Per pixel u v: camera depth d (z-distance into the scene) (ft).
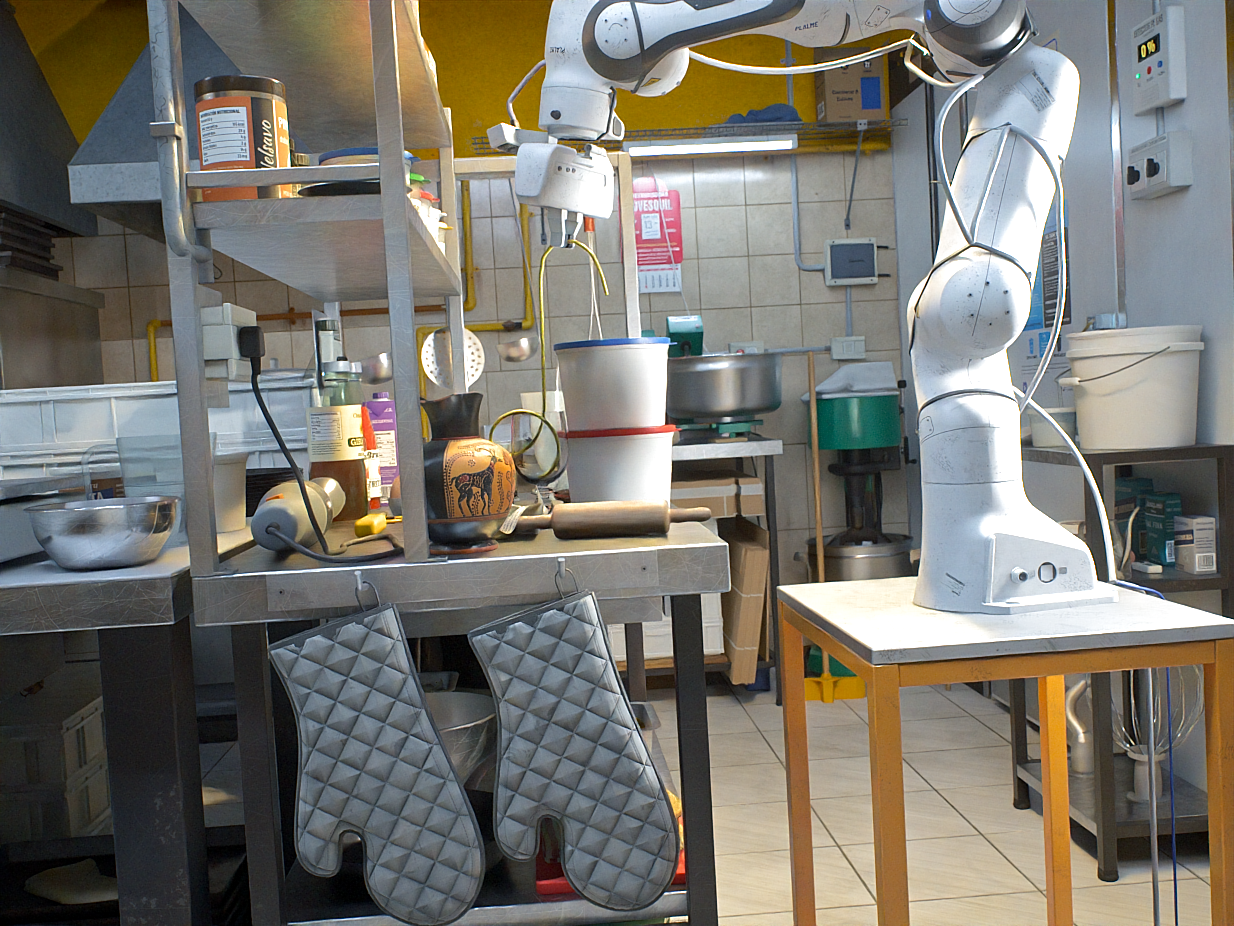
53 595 4.338
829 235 16.088
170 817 4.563
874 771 4.023
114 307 15.565
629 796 4.345
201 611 4.372
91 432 7.692
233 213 4.393
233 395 7.738
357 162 5.010
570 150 5.030
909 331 4.840
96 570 4.582
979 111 4.570
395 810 4.294
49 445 7.656
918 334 4.713
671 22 4.668
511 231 15.830
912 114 15.167
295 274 5.958
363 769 4.281
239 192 4.490
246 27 4.997
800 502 16.232
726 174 15.967
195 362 4.329
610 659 4.367
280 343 15.715
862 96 15.184
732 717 13.521
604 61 4.737
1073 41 10.642
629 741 4.338
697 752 4.608
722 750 12.282
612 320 15.964
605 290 5.180
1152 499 9.264
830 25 4.731
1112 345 8.576
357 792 4.285
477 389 15.898
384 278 6.351
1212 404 8.817
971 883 8.677
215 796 11.706
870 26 4.749
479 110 15.746
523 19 15.726
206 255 4.417
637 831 4.359
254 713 4.498
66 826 7.614
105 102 15.453
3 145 12.830
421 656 8.062
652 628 14.030
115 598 4.352
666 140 15.005
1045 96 4.437
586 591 4.350
